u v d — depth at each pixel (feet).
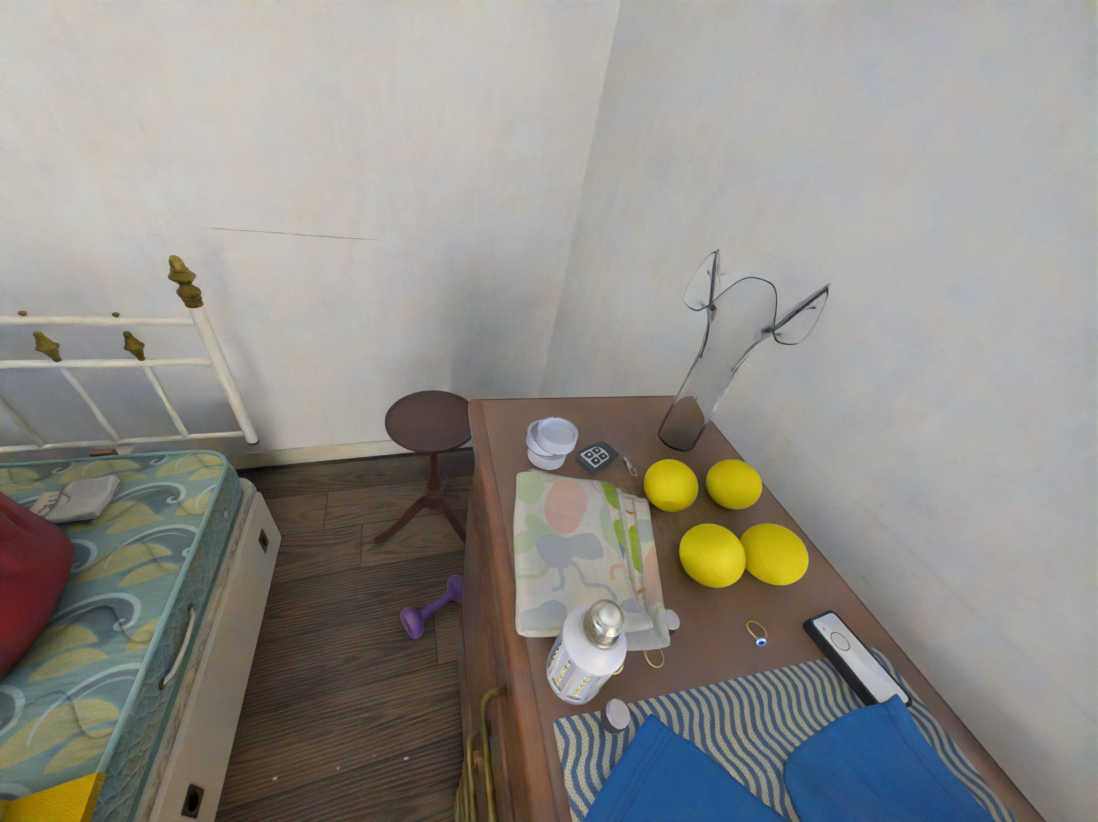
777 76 2.142
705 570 1.311
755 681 1.198
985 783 1.091
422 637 4.318
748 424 2.464
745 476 1.596
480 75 3.548
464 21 3.298
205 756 2.900
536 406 2.078
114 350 4.209
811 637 1.321
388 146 3.699
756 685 1.190
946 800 1.042
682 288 2.954
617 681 1.147
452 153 3.871
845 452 1.930
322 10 3.050
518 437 1.875
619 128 3.622
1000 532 1.446
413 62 3.374
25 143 3.094
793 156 2.083
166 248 3.754
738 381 2.515
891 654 1.331
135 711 2.364
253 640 3.799
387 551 5.011
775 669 1.234
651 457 1.904
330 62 3.242
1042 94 1.294
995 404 1.435
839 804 0.945
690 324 2.897
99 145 3.202
